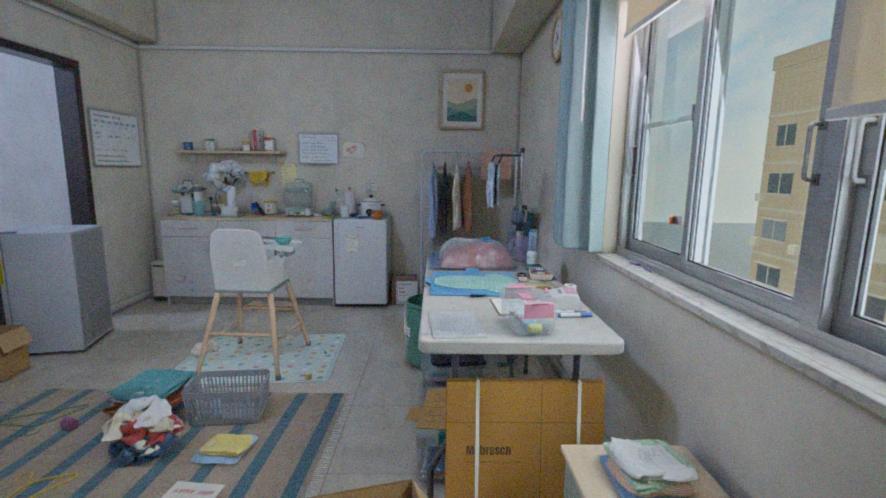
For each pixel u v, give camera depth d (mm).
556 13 3249
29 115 3945
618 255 2258
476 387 1638
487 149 4714
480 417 1646
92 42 3934
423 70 4580
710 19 1543
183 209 4512
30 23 3334
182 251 4383
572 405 1647
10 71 3885
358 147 4697
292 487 1930
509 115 4660
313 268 4422
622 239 2264
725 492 1244
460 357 2456
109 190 4158
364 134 4678
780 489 1103
